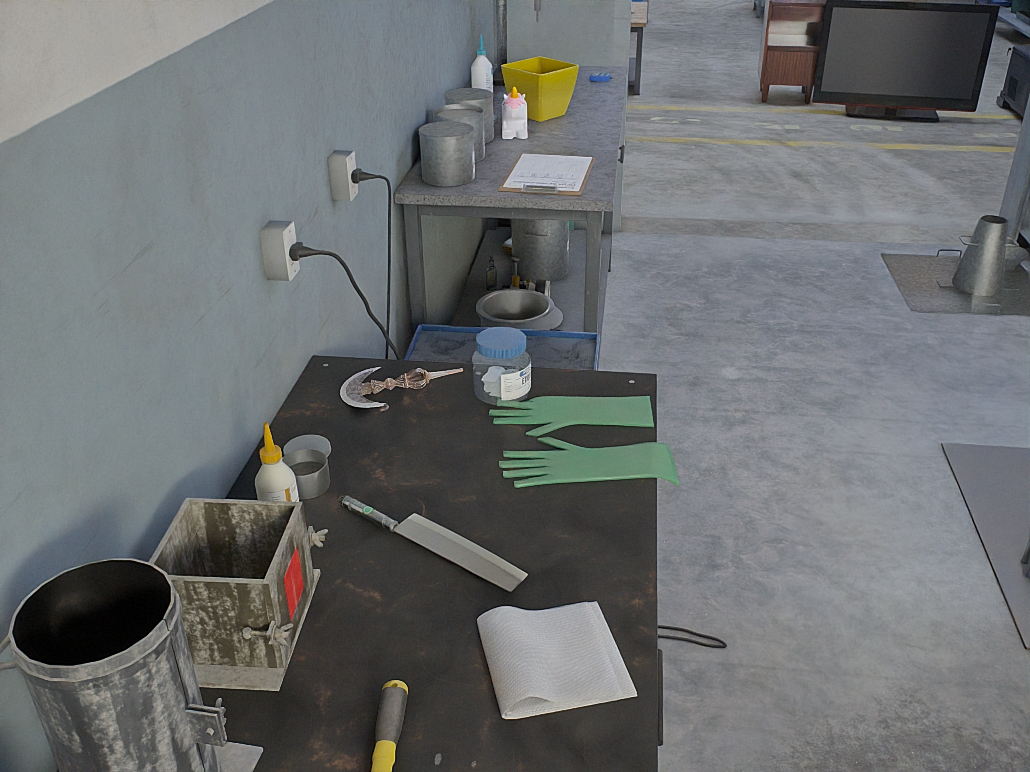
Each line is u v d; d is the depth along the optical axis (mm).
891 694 2286
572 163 2875
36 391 1101
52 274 1119
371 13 2374
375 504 1622
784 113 6534
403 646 1349
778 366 3615
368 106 2394
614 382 1957
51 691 934
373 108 2440
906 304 4050
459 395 1919
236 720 1241
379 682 1294
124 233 1274
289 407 1885
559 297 3719
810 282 4242
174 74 1386
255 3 1661
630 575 1469
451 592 1440
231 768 1172
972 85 6259
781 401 3404
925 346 3738
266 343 1801
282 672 1298
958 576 2631
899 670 2349
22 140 1050
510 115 3067
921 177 5409
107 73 1211
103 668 925
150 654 953
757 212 4967
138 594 1070
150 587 1058
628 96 6940
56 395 1141
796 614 2513
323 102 2050
